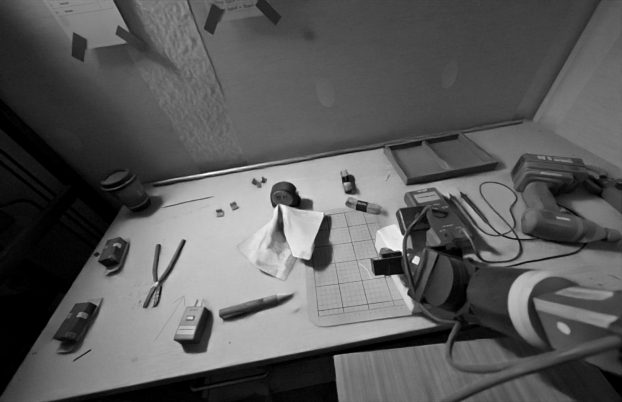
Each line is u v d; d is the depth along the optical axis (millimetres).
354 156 834
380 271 389
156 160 808
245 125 768
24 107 645
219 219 681
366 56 678
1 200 830
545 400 336
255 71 664
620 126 671
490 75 769
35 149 658
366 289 484
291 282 517
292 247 542
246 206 708
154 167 826
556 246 510
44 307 639
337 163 815
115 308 518
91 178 820
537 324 164
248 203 717
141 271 580
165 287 541
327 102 753
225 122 751
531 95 840
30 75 598
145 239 656
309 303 476
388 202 657
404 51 683
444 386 359
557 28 699
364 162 803
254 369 984
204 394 969
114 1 528
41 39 555
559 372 356
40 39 554
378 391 363
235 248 600
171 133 752
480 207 609
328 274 517
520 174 617
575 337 140
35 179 685
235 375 990
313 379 951
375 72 712
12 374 1267
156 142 765
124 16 547
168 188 818
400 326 431
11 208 858
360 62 687
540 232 504
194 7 554
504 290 184
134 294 537
